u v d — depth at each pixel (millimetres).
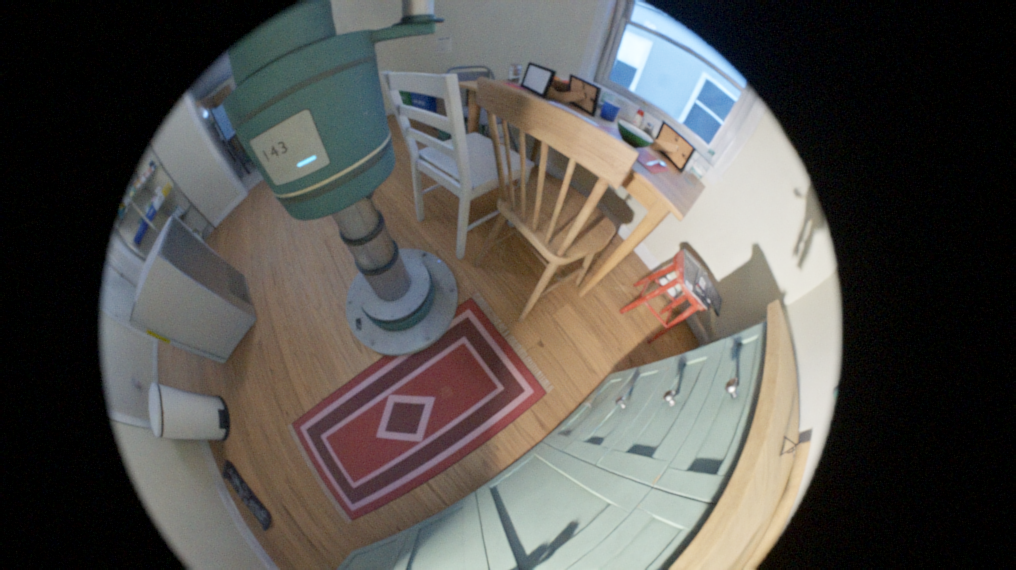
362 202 465
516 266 1176
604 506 291
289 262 1152
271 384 921
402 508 793
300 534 659
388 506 791
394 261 717
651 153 528
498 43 708
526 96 263
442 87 350
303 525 687
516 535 369
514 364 1013
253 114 102
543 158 382
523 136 374
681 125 468
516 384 986
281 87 93
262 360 955
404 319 919
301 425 870
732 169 346
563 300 1127
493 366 1007
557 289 1145
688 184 494
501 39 659
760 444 80
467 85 629
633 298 1160
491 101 337
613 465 379
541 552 273
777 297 383
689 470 199
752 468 72
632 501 245
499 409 951
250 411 857
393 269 742
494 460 885
